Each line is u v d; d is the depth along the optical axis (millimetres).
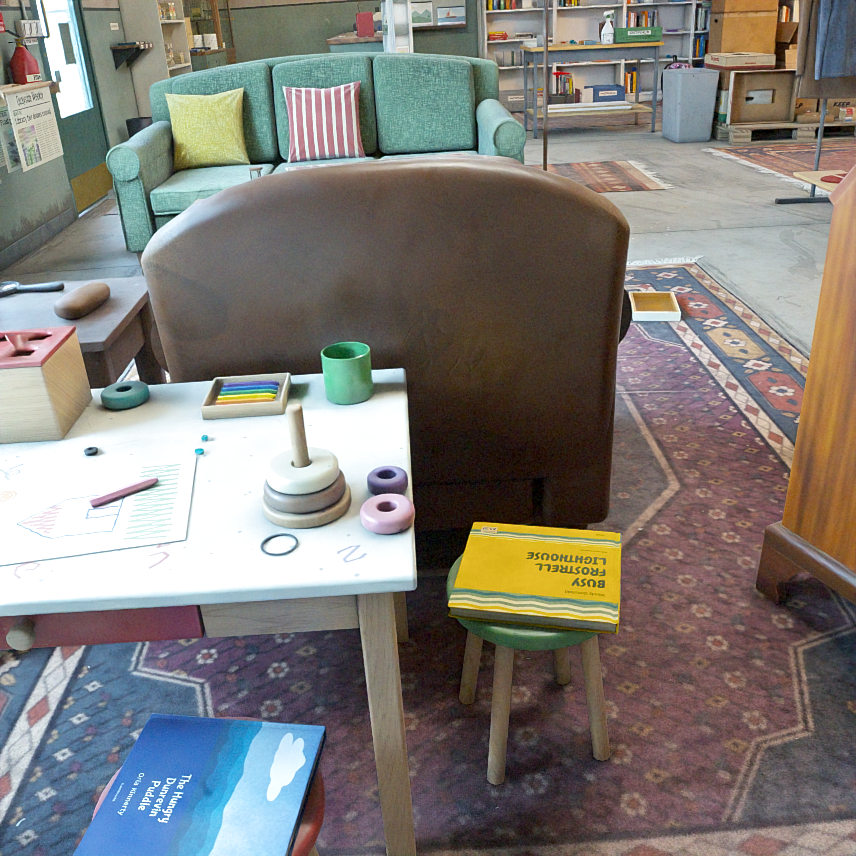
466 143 4362
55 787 1309
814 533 1508
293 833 865
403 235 1300
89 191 5625
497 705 1223
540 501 1677
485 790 1268
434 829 1211
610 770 1288
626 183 5387
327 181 1256
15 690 1511
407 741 1363
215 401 1307
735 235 4113
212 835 851
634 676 1467
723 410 2382
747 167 5723
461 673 1498
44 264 4341
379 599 935
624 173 5700
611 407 1545
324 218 1277
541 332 1417
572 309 1395
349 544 945
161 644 1609
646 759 1303
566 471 1602
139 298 1708
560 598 1165
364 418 1235
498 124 3684
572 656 1521
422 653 1550
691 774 1271
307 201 1261
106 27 6098
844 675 1435
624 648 1532
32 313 1659
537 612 1141
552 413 1516
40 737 1405
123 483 1093
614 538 1288
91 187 5666
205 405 1263
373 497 992
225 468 1120
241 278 1331
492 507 1656
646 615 1610
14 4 4578
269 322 1378
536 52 7088
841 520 1442
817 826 1174
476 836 1197
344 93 4181
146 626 949
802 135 6545
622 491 2021
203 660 1563
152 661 1566
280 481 968
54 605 884
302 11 9667
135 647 1604
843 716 1353
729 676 1452
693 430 2283
